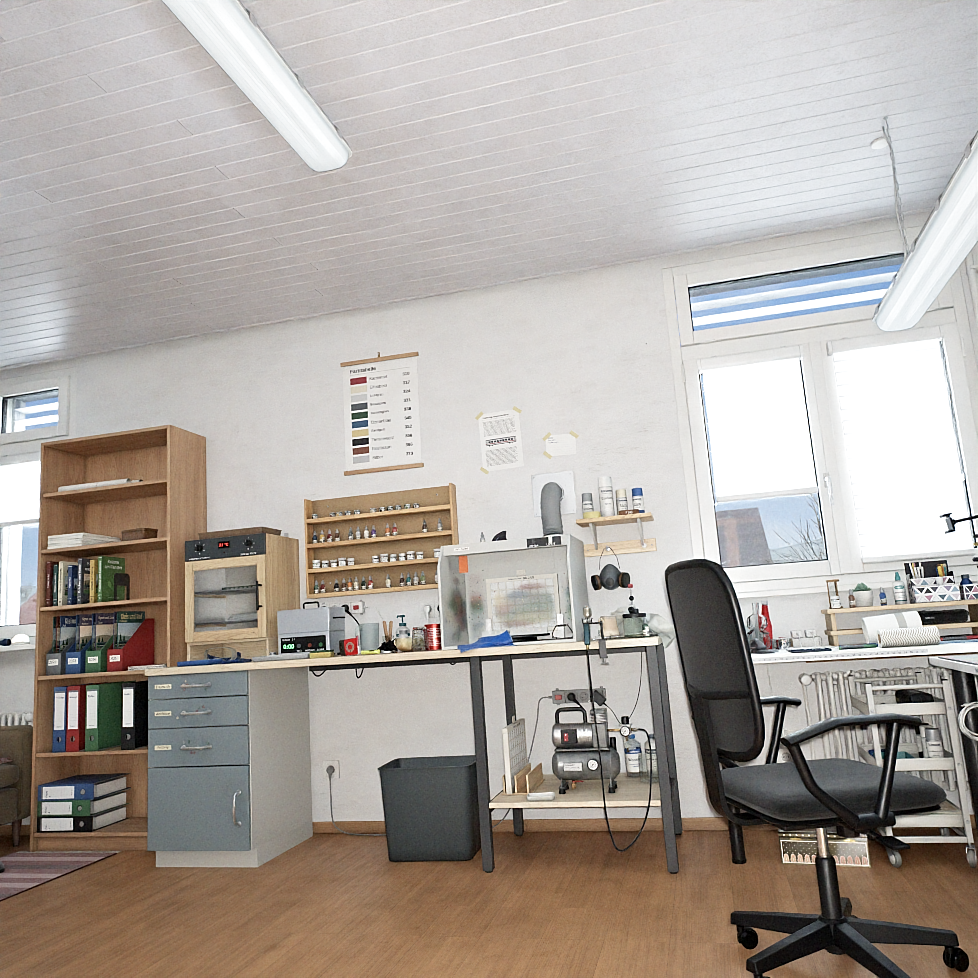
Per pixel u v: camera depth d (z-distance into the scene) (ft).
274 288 13.079
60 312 13.437
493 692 12.835
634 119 9.291
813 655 10.124
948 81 8.995
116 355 15.611
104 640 13.937
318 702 13.540
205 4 6.645
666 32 7.941
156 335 14.694
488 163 9.973
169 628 13.207
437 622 13.233
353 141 9.343
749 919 7.488
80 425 15.578
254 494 14.419
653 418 12.847
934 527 11.478
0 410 16.098
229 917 9.401
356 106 8.731
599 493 12.543
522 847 11.519
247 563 12.964
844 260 12.433
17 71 7.869
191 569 13.200
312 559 13.864
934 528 11.476
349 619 13.621
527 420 13.361
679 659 12.210
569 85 8.628
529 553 12.581
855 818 6.212
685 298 12.951
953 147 10.324
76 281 12.362
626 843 11.360
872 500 11.733
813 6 7.730
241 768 11.490
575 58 8.220
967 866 9.420
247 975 7.719
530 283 13.705
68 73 7.943
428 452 13.712
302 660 11.449
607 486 12.486
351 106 8.726
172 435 13.821
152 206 10.422
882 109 9.421
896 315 9.522
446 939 8.279
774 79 8.756
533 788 11.195
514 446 13.339
